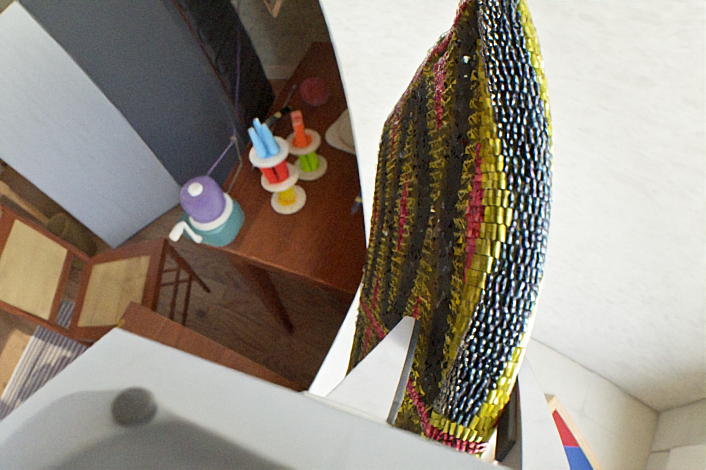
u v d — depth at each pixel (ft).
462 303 0.190
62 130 4.518
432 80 0.229
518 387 0.177
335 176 2.261
